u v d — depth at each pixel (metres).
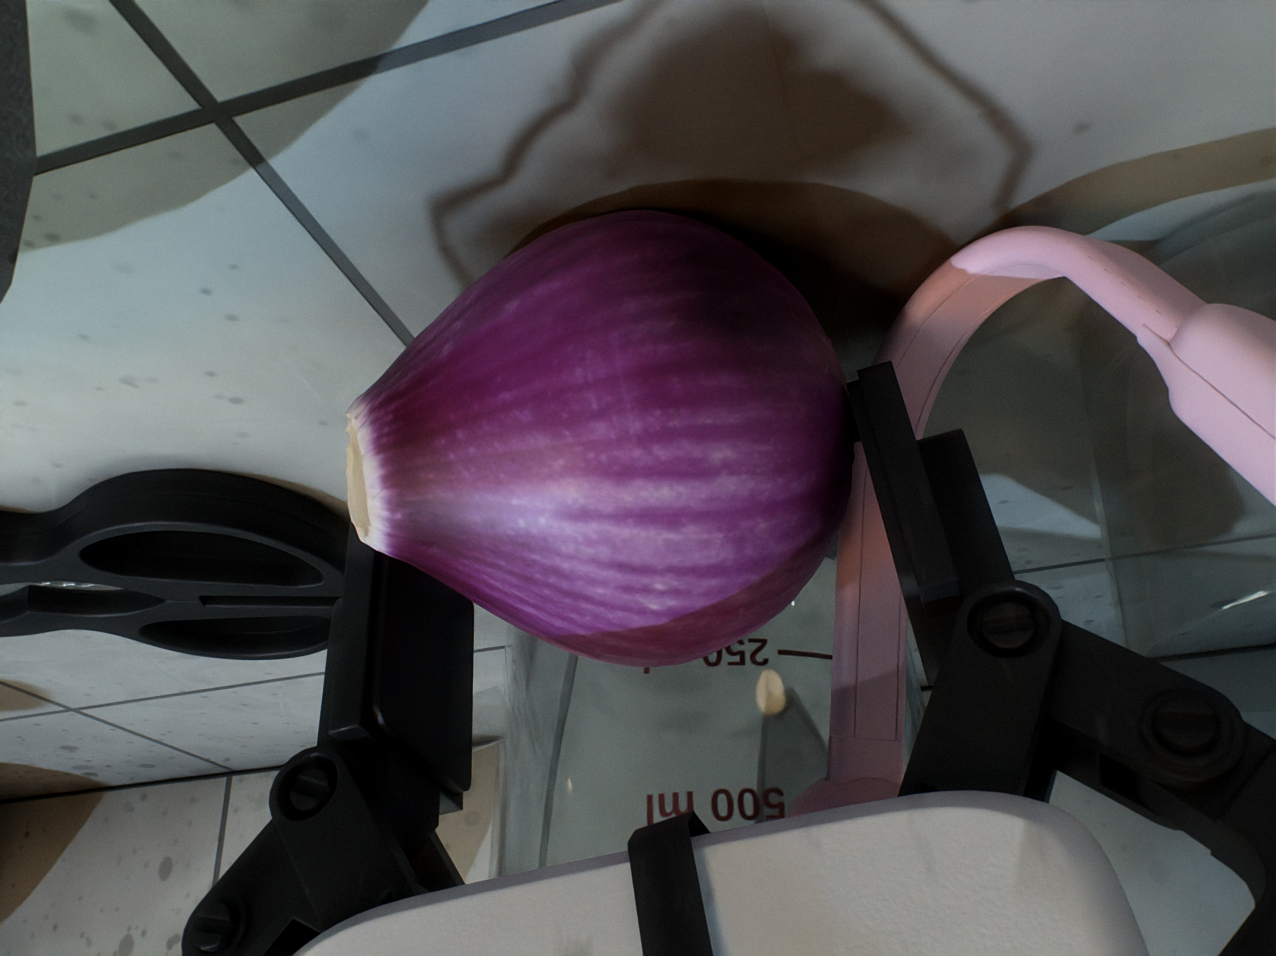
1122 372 0.210
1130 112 0.153
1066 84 0.148
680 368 0.142
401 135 0.152
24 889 0.447
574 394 0.143
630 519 0.144
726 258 0.155
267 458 0.227
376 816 0.148
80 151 0.153
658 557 0.146
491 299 0.154
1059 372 0.209
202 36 0.137
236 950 0.148
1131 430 0.229
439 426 0.148
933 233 0.172
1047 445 0.233
